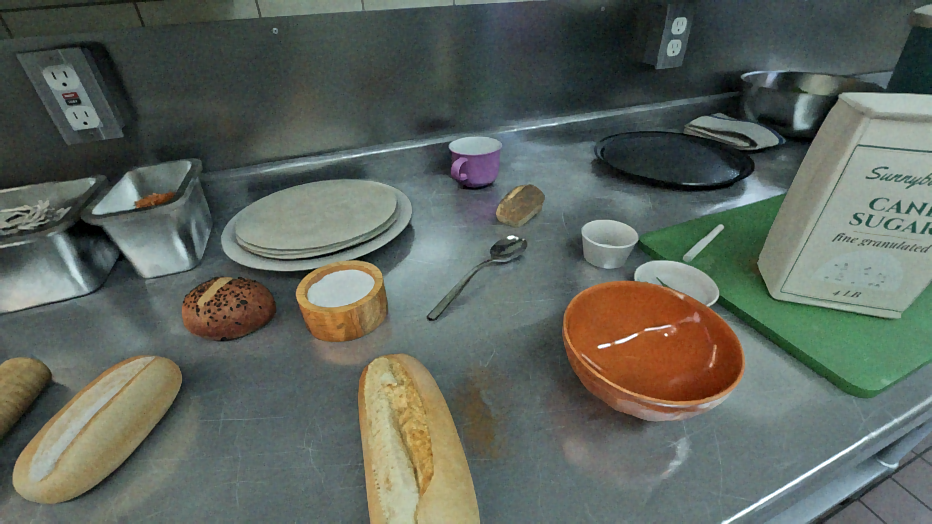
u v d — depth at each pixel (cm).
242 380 37.3
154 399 32.0
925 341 36.5
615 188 68.5
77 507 28.1
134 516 27.6
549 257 52.1
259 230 53.4
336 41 62.3
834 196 34.7
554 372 36.9
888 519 103.5
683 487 28.1
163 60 55.6
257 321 42.0
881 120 31.2
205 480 29.6
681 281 45.4
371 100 68.8
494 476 29.3
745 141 79.7
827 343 36.9
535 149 83.3
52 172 57.5
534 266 50.6
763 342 38.9
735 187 67.4
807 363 36.2
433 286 48.0
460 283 45.9
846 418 31.8
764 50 95.1
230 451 31.5
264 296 42.8
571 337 34.8
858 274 37.2
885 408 32.4
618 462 29.8
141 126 58.7
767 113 84.2
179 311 45.8
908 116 30.1
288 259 50.1
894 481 111.3
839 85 90.4
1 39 48.5
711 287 42.5
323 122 67.8
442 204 65.7
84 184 54.6
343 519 27.2
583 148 85.1
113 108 55.1
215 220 64.0
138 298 48.0
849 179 33.5
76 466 26.9
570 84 81.1
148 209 45.3
